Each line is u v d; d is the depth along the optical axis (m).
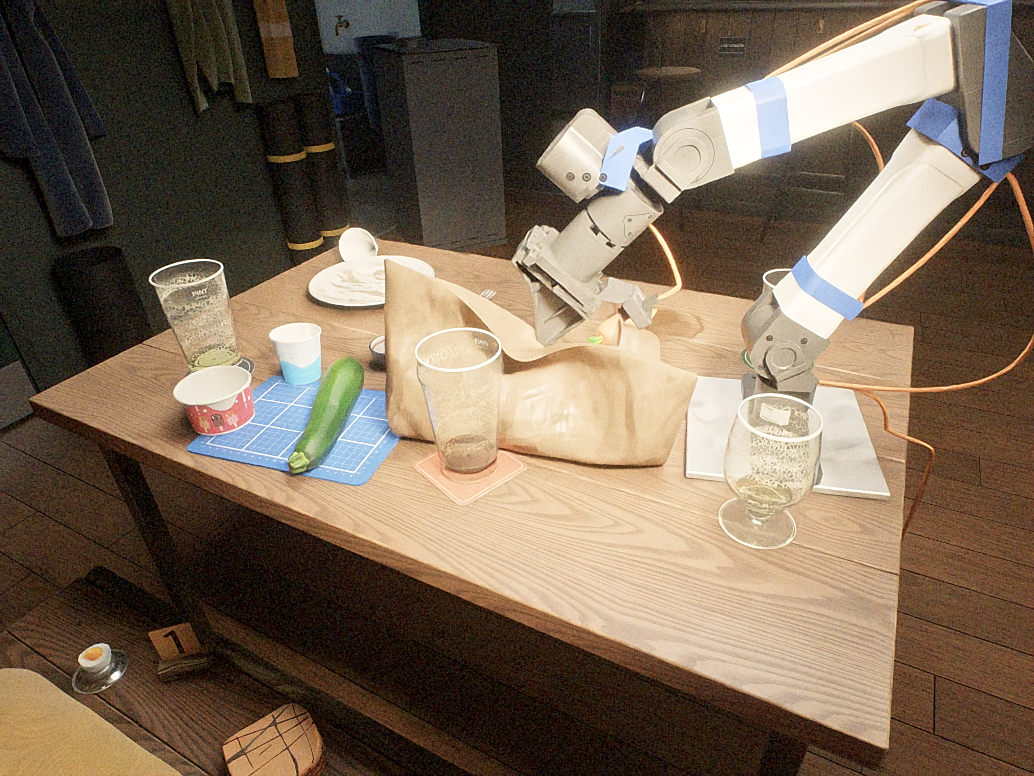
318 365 0.891
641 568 0.598
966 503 1.707
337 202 3.015
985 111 0.519
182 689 0.843
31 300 2.137
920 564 1.542
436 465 0.732
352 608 1.498
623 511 0.661
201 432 0.794
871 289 2.824
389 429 0.792
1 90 1.833
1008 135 0.526
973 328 2.498
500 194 3.327
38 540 1.721
